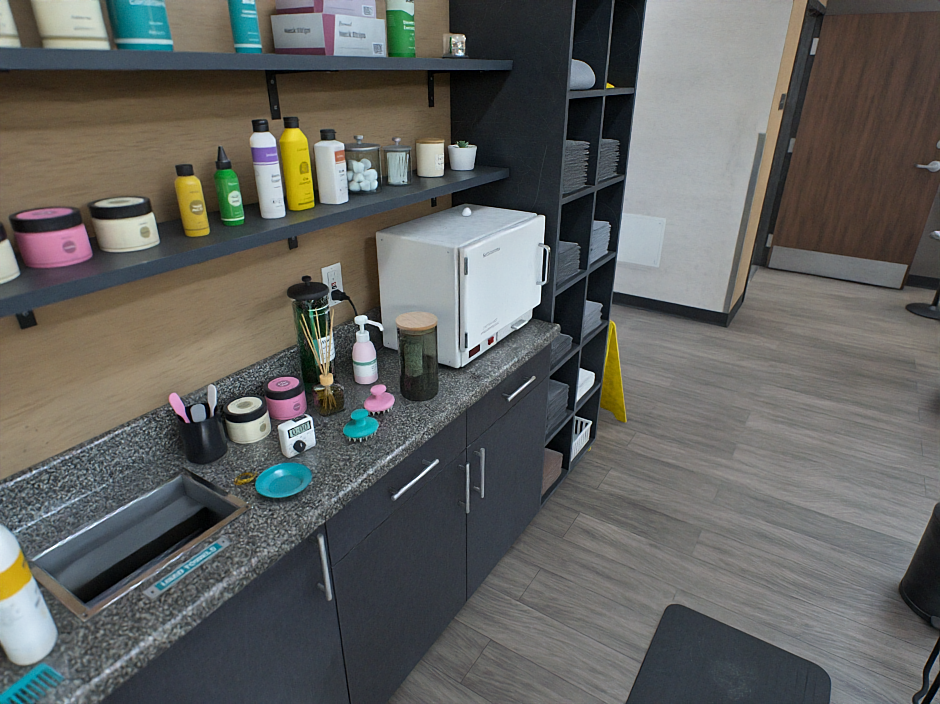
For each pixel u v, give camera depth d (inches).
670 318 170.87
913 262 194.57
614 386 116.05
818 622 77.05
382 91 62.93
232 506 44.50
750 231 161.48
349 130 60.31
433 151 64.20
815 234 201.24
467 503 65.05
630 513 95.79
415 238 60.18
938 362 145.87
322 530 46.58
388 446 51.33
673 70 148.73
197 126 46.67
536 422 80.24
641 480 103.49
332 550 48.33
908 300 185.12
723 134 147.98
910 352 150.98
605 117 85.92
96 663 32.56
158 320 47.84
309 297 54.17
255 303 55.59
